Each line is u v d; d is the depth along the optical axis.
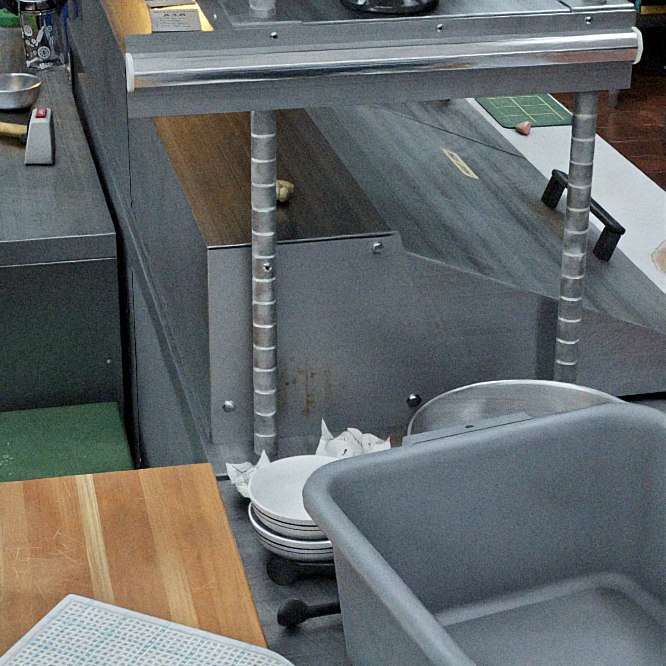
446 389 1.853
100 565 1.513
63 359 2.542
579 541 1.549
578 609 1.525
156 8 2.600
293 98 1.607
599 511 1.547
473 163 2.339
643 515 1.534
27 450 2.416
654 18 5.929
